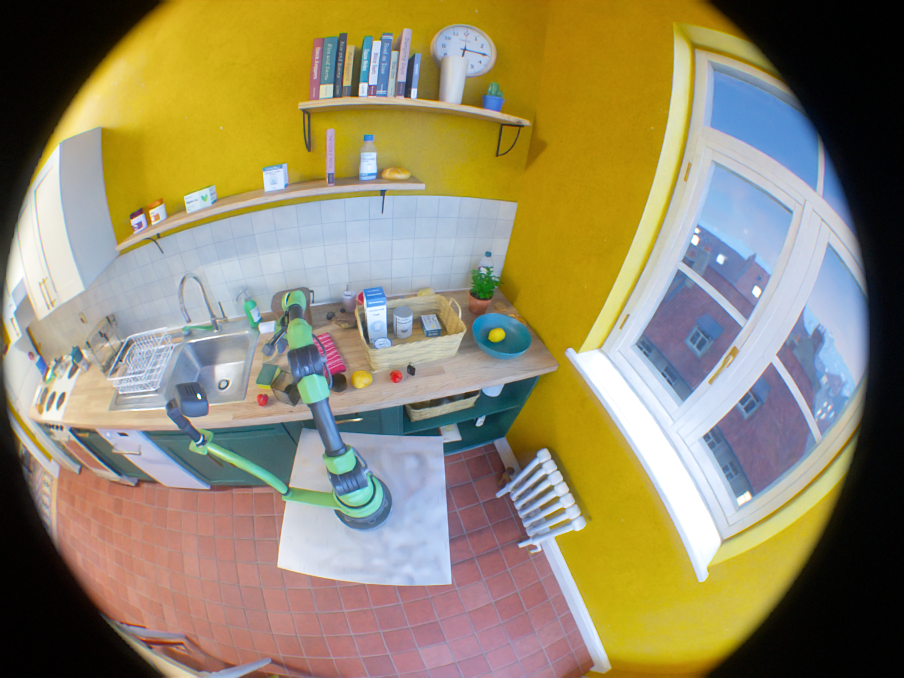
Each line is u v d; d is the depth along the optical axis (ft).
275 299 3.204
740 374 1.400
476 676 1.876
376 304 3.140
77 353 1.706
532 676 1.717
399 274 4.174
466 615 2.952
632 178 1.908
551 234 3.326
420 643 2.467
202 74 1.162
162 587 1.523
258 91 1.748
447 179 3.367
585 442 3.133
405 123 2.677
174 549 2.441
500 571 3.630
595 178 2.363
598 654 1.672
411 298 3.674
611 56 1.322
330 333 3.595
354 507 1.811
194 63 0.955
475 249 4.263
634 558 1.992
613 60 1.338
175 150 1.689
